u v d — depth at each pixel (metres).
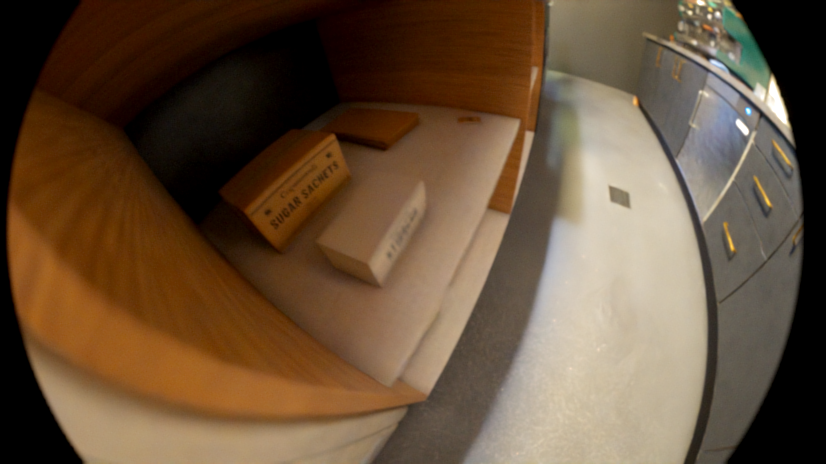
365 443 0.313
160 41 0.065
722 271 0.390
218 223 0.521
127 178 0.092
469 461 0.481
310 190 0.429
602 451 0.366
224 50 0.330
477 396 0.615
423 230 0.399
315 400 0.086
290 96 0.680
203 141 0.487
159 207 0.151
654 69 1.060
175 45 0.095
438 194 0.446
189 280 0.081
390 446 0.548
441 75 0.608
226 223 0.513
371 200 0.361
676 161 0.915
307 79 0.706
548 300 0.764
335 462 0.220
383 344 0.292
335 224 0.342
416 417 0.603
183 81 0.364
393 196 0.359
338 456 0.222
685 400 0.310
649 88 1.232
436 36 0.516
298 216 0.424
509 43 0.442
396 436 0.568
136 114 0.265
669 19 0.784
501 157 0.490
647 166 1.086
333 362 0.196
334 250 0.314
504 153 0.498
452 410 0.601
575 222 0.945
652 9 0.870
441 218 0.409
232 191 0.372
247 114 0.576
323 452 0.189
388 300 0.331
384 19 0.529
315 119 0.804
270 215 0.370
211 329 0.058
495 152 0.504
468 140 0.548
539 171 1.186
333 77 0.788
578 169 1.154
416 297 0.328
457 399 0.621
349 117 0.679
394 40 0.576
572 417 0.488
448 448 0.521
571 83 2.057
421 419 0.596
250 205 0.332
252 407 0.054
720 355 0.250
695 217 0.722
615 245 0.826
